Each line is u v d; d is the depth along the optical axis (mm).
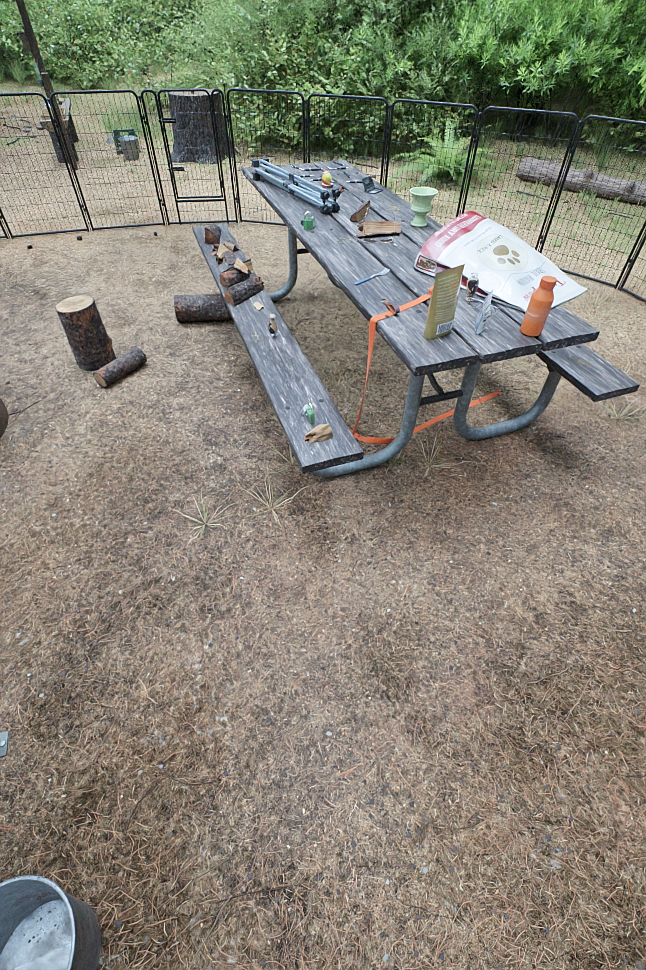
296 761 1398
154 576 1829
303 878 1215
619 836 1281
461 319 1704
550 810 1320
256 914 1168
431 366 1510
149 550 1912
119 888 1199
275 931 1147
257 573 1842
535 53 5131
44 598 1760
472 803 1330
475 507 2085
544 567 1873
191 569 1852
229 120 3951
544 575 1847
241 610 1731
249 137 6106
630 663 1609
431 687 1549
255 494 2127
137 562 1872
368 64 5738
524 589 1804
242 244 4150
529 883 1212
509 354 1580
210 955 1118
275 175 2961
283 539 1956
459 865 1236
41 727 1456
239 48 6627
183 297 3094
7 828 1282
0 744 1412
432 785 1359
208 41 6725
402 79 6045
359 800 1333
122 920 1158
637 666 1603
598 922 1162
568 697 1531
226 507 2014
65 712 1486
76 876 1214
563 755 1415
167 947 1126
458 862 1240
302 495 2125
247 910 1172
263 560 1884
